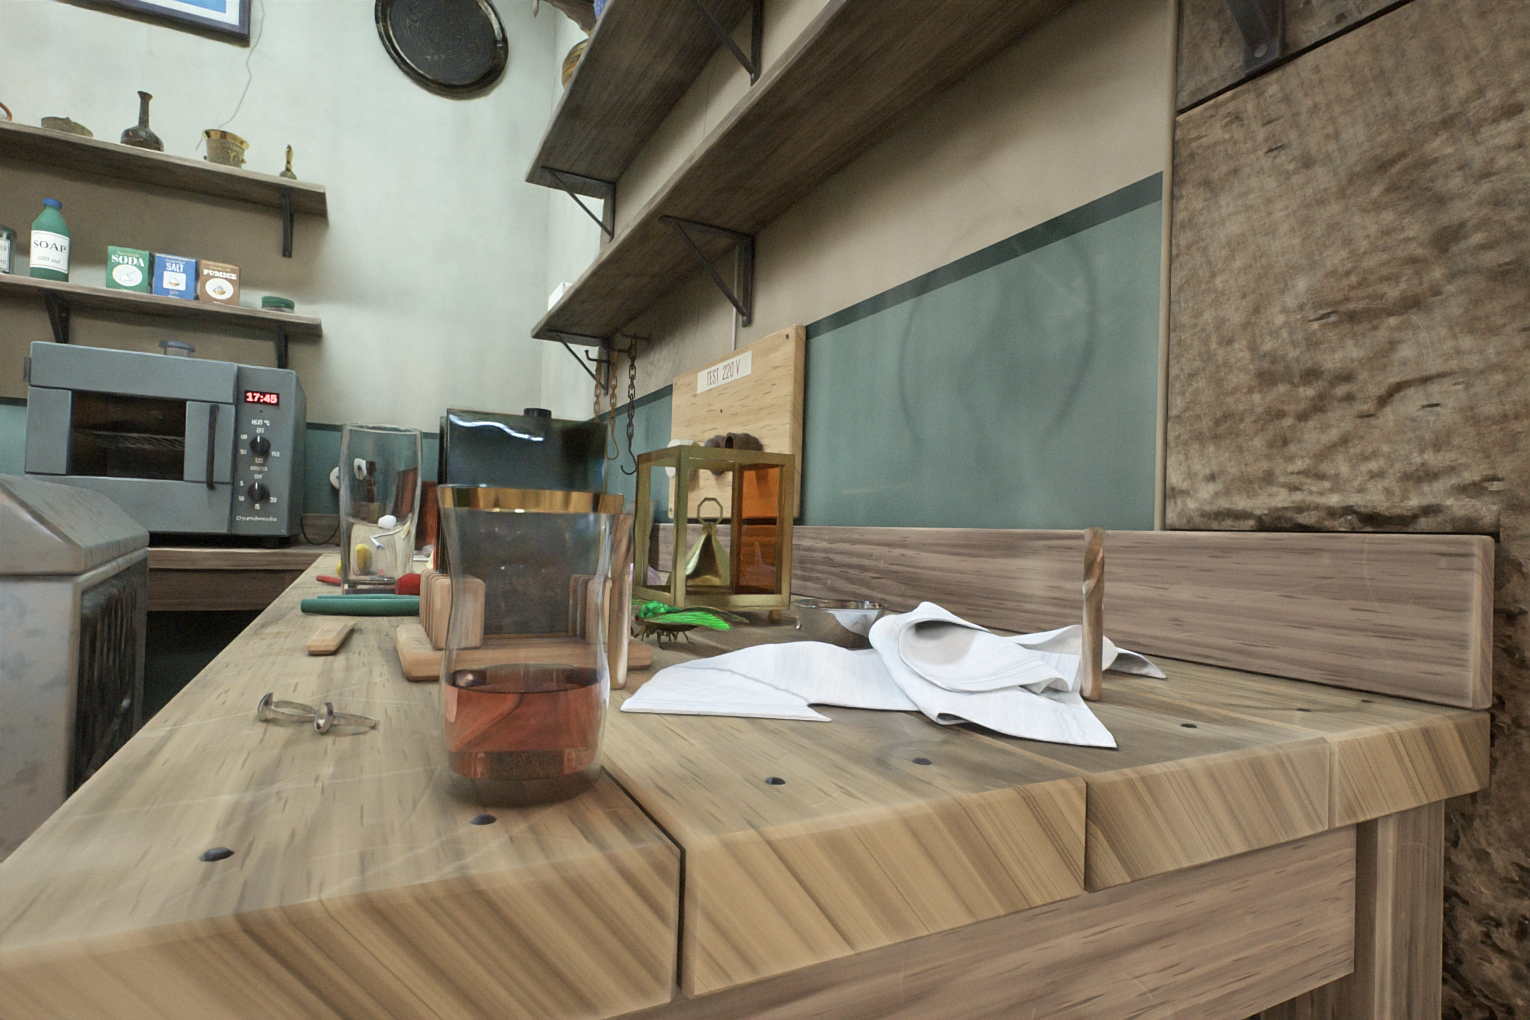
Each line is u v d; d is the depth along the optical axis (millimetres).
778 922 207
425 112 2426
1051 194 672
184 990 148
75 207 2035
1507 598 397
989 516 722
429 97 2431
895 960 252
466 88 2466
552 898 180
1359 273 462
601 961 185
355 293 2335
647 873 190
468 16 2480
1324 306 478
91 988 141
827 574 930
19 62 1985
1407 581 418
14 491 664
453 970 170
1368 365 456
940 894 233
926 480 804
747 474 1124
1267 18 500
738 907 202
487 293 2510
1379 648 428
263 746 265
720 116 1324
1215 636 509
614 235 1872
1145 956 308
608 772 260
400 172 2393
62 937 143
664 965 192
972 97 766
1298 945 357
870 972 248
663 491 1500
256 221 2220
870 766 267
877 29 694
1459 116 423
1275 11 503
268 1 2235
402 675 395
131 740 267
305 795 220
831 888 215
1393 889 372
